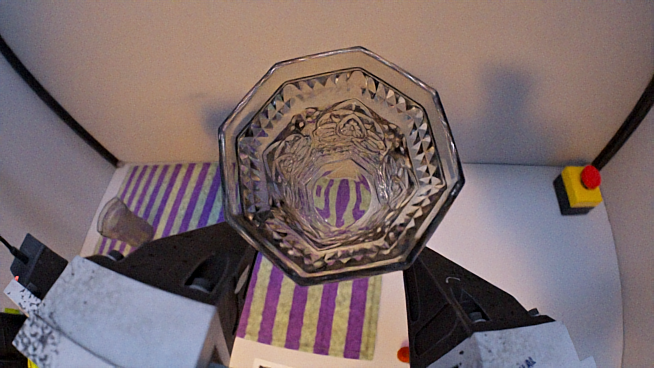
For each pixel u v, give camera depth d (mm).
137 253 61
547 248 297
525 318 56
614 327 178
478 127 338
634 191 206
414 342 78
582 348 192
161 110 428
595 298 221
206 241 78
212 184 519
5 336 85
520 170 378
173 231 479
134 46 302
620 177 244
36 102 387
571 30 166
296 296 364
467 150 387
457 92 297
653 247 146
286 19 258
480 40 227
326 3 234
